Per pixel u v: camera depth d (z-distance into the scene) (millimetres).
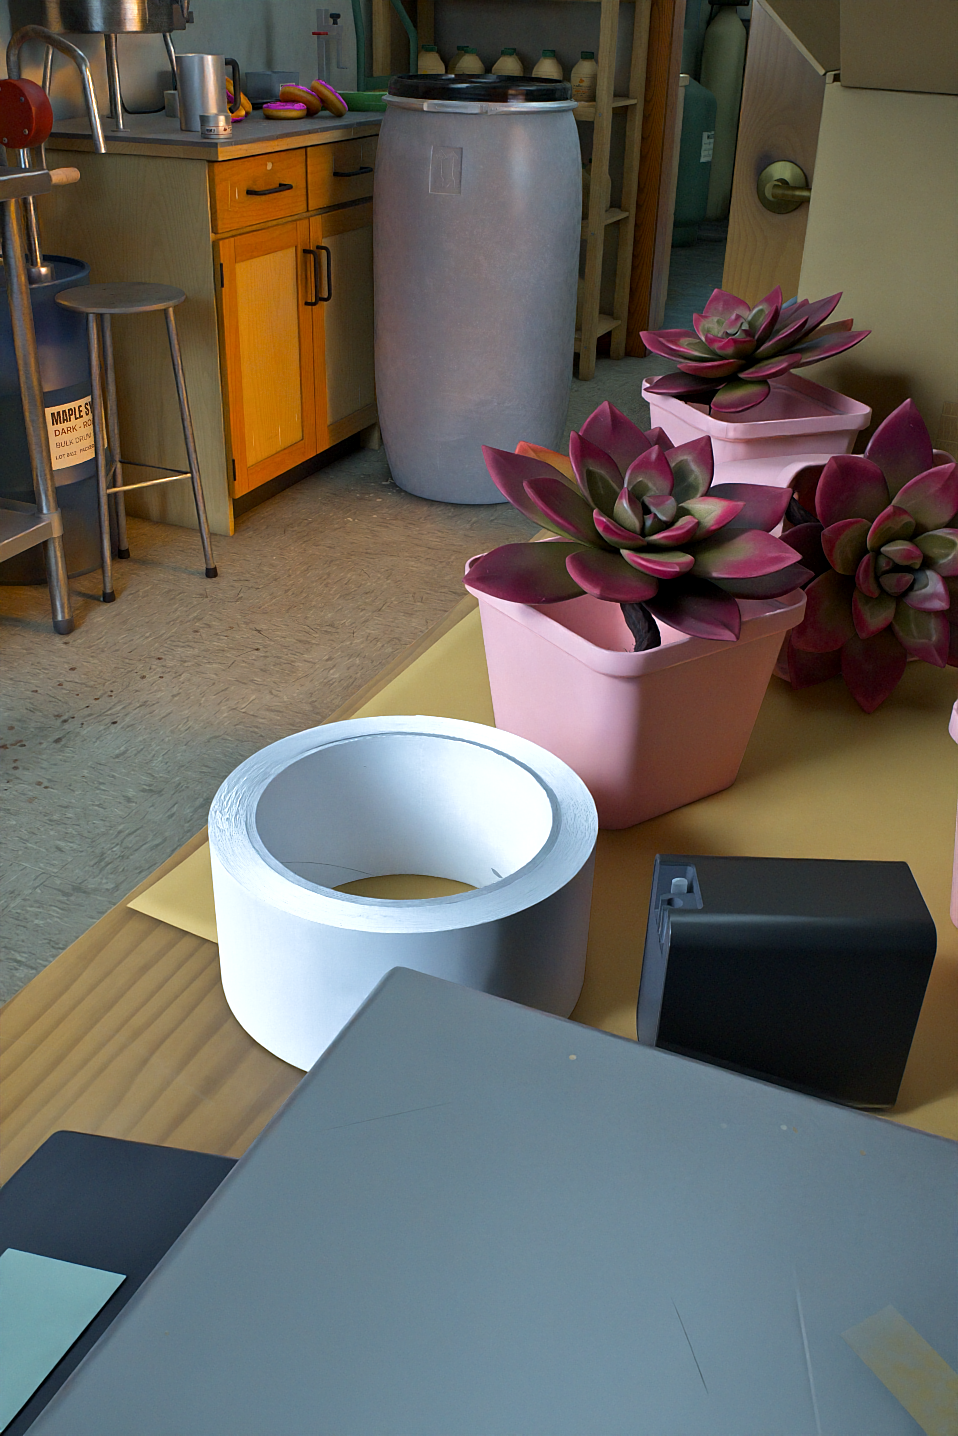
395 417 3186
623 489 389
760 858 308
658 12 4063
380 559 2927
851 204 648
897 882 301
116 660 2465
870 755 463
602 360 4551
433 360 3042
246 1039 331
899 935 287
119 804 2037
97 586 2760
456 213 2866
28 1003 340
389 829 385
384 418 3241
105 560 2653
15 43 2350
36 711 2287
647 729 395
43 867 1888
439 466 3184
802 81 1494
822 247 663
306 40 3805
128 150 2670
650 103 4197
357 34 3624
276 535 3037
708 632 375
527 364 3062
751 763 456
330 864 382
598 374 4383
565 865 317
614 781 404
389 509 3205
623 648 478
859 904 293
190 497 3022
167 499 3053
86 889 1846
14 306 2239
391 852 389
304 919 296
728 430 570
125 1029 333
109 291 2536
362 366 3393
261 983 316
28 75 2853
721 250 6616
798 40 624
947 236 637
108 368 2658
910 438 474
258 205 2795
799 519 480
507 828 370
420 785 377
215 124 2617
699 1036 300
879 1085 307
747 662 407
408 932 293
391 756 372
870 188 641
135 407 2972
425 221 2896
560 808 339
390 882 390
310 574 2843
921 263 648
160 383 2913
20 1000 341
